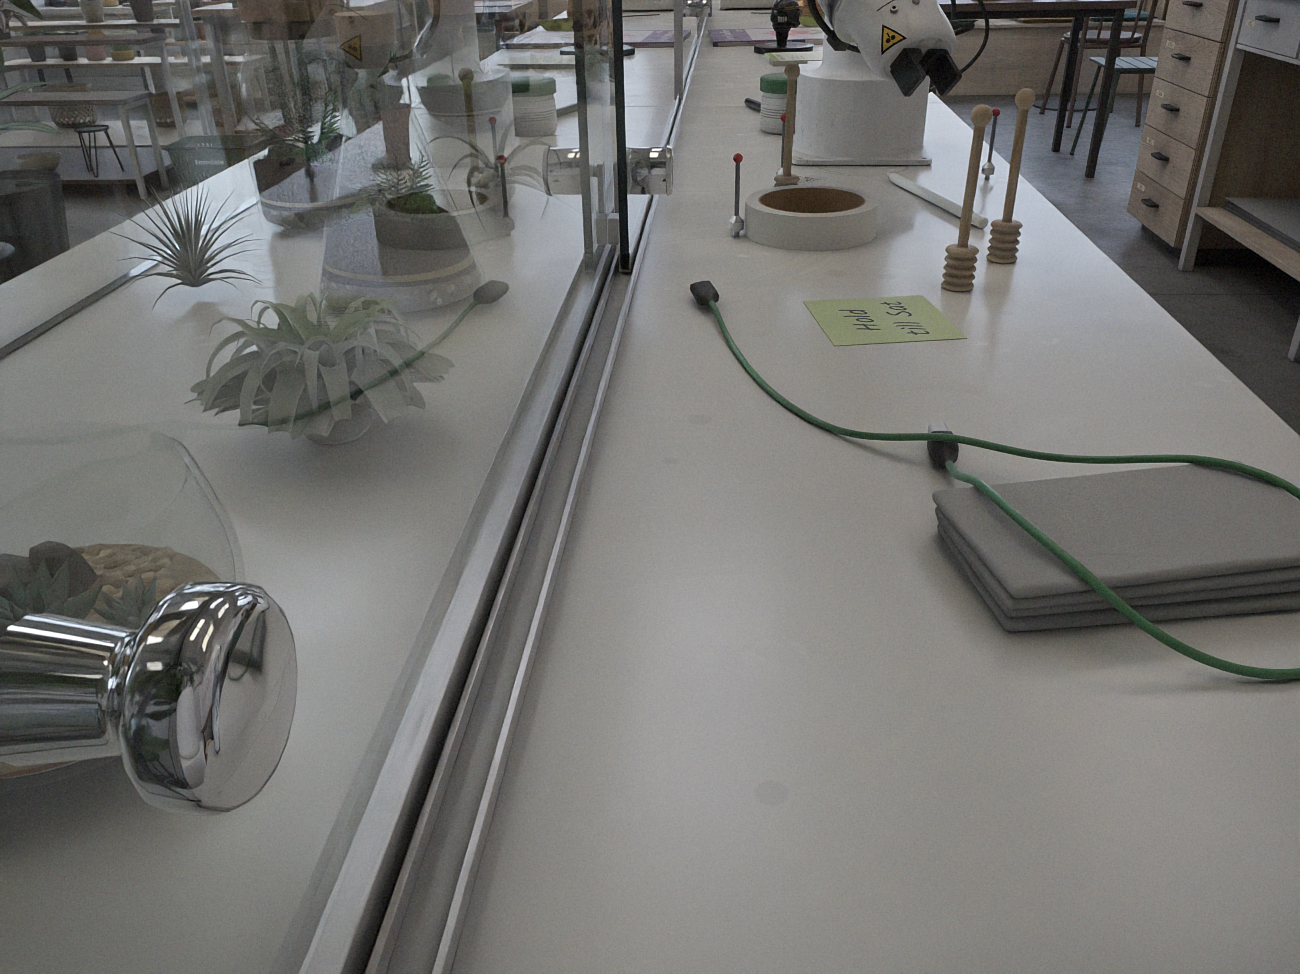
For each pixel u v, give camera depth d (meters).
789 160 0.823
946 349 0.570
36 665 0.116
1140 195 3.848
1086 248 0.728
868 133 0.961
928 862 0.265
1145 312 0.613
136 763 0.110
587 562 0.391
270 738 0.123
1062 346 0.569
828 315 0.620
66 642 0.119
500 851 0.271
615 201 0.701
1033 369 0.542
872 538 0.401
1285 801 0.280
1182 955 0.240
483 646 0.336
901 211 0.828
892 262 0.710
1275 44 2.955
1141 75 5.693
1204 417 0.488
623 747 0.304
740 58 1.697
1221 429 0.476
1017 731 0.306
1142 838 0.270
